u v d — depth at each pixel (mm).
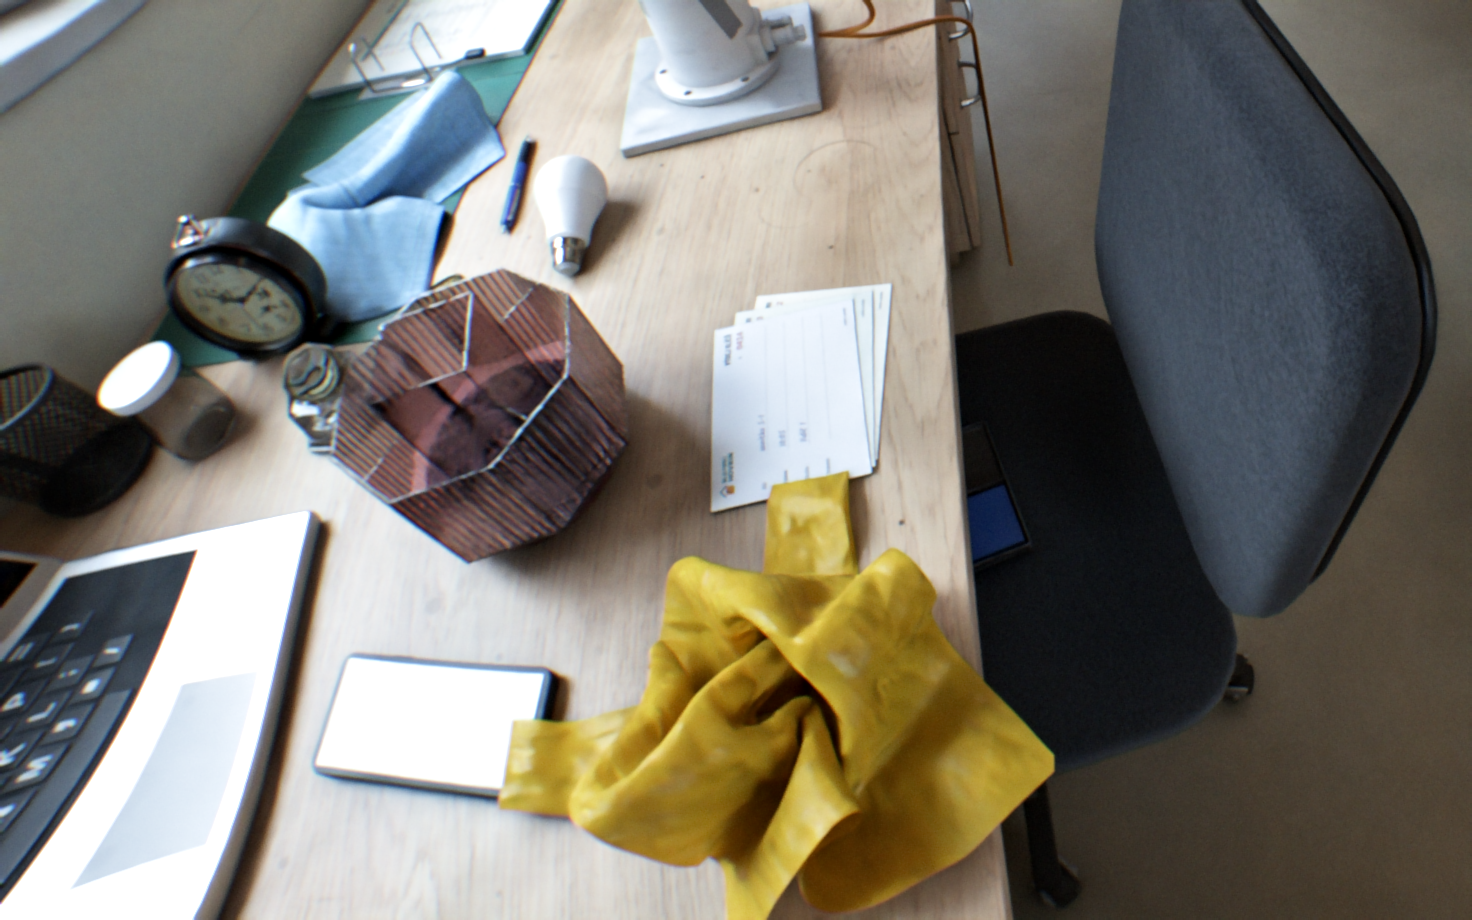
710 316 599
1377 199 409
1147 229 646
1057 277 1586
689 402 546
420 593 433
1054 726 635
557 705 400
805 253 645
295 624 398
